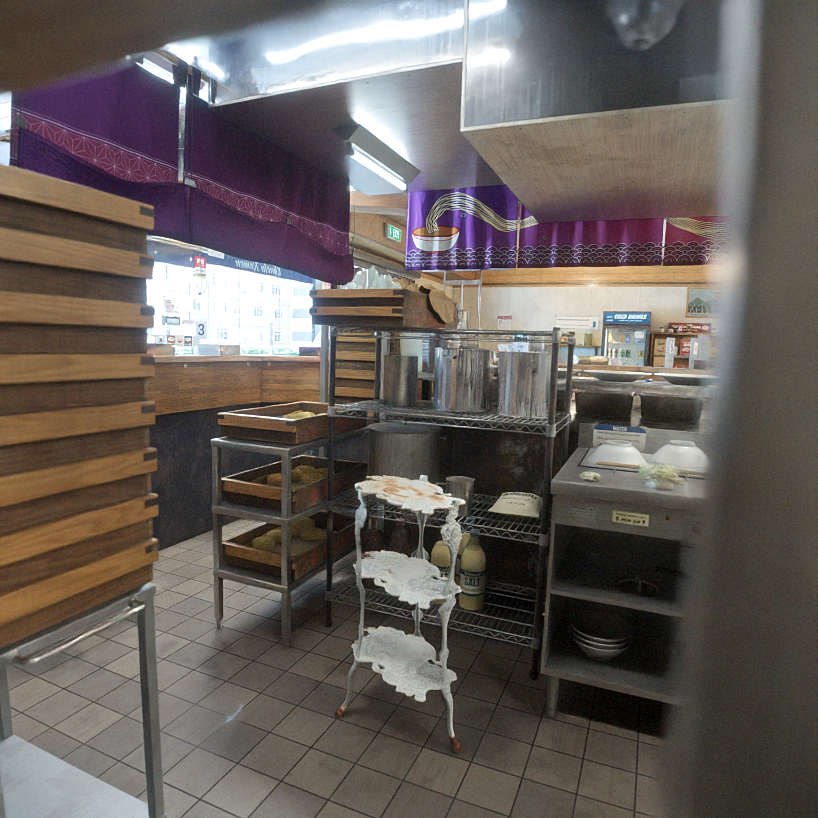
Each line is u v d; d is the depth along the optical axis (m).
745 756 0.117
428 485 1.806
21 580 0.900
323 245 2.983
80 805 1.227
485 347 8.680
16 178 0.827
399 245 6.057
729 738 0.118
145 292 1.091
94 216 0.959
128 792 1.428
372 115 2.103
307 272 2.834
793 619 0.111
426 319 2.101
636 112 1.501
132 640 2.186
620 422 2.382
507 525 2.529
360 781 1.512
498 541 2.553
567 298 8.130
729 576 0.115
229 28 0.210
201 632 2.276
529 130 1.665
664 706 1.875
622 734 1.730
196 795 1.434
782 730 0.113
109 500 1.050
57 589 0.942
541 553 1.975
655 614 2.184
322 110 2.068
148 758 1.187
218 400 3.460
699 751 0.120
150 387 2.970
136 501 1.085
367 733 1.710
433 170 2.751
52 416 0.914
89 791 1.269
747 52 0.106
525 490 2.482
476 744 1.675
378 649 1.829
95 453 1.016
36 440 0.892
